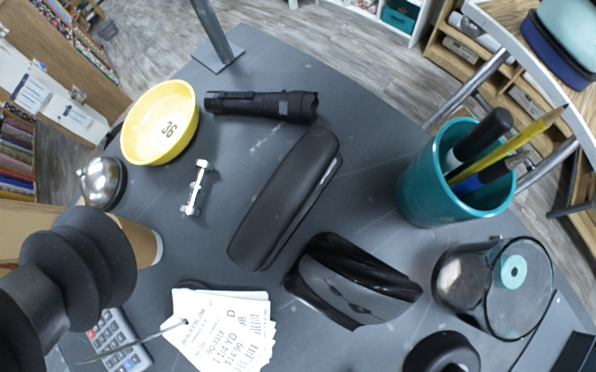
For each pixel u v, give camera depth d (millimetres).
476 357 131
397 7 1417
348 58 1433
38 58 665
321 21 1594
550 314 144
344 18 1587
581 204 666
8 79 431
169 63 1648
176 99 272
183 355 186
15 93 498
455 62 1245
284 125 257
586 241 691
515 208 1012
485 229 197
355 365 173
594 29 94
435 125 803
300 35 1554
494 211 115
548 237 915
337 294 144
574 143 405
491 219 199
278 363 180
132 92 1608
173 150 225
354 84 266
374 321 161
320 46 1493
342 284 136
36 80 575
